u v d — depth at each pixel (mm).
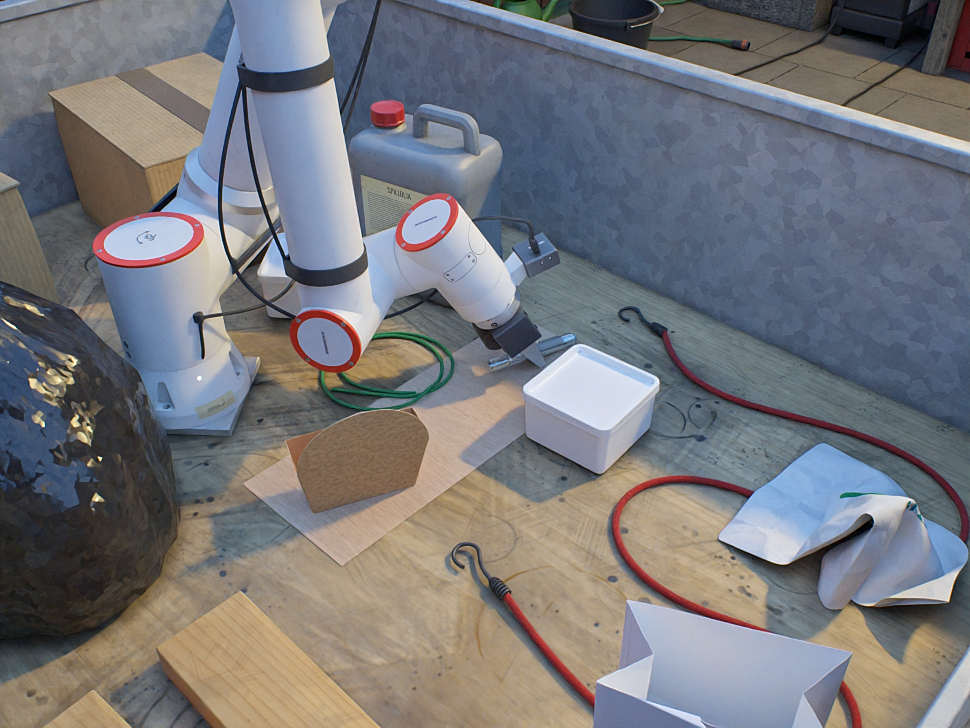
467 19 1350
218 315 1063
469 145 1207
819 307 1167
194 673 813
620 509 1002
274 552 969
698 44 3600
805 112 1055
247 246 1133
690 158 1201
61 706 832
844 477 1037
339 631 892
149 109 1376
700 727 539
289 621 901
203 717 819
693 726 541
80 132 1384
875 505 868
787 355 1223
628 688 580
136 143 1284
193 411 1095
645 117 1221
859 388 1169
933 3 3485
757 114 1106
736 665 609
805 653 581
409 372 1204
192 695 810
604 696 559
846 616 899
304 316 983
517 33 1297
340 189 915
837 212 1092
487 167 1232
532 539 980
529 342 1140
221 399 1110
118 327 1061
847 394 1160
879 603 895
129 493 851
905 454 1064
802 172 1100
